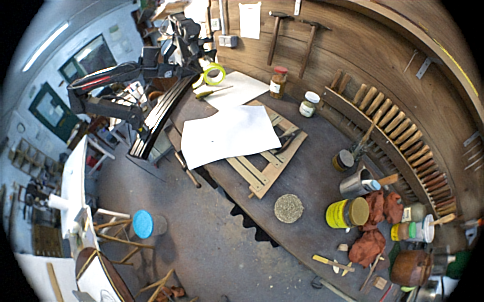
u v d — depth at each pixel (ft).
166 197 3.968
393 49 0.365
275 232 1.064
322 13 0.678
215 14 1.625
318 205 1.161
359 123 1.231
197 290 2.323
